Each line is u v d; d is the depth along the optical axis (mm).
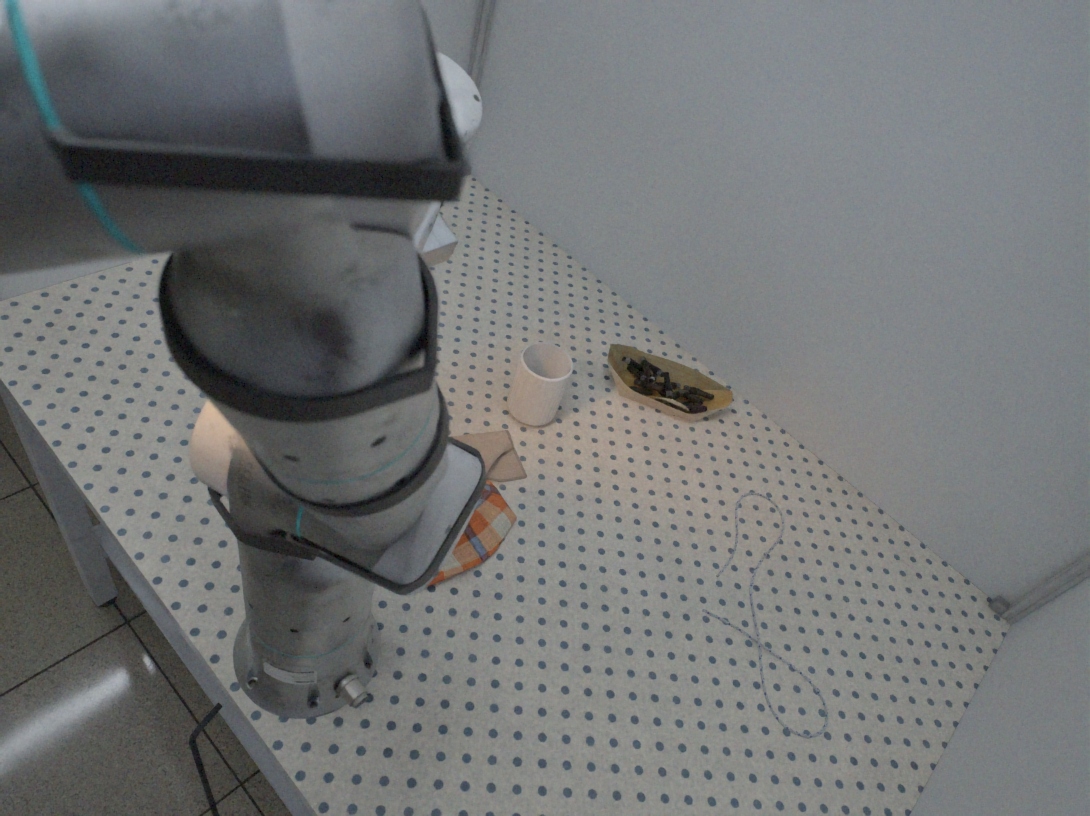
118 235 209
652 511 1112
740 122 1111
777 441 1276
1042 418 1000
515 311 1325
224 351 278
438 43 1323
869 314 1102
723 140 1142
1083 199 866
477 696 873
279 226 223
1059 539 1054
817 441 1261
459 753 827
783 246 1150
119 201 198
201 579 881
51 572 1656
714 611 1027
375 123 198
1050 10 813
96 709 1507
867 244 1060
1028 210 908
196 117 187
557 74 1302
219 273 254
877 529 1202
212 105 186
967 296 998
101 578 1558
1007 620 1145
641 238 1331
